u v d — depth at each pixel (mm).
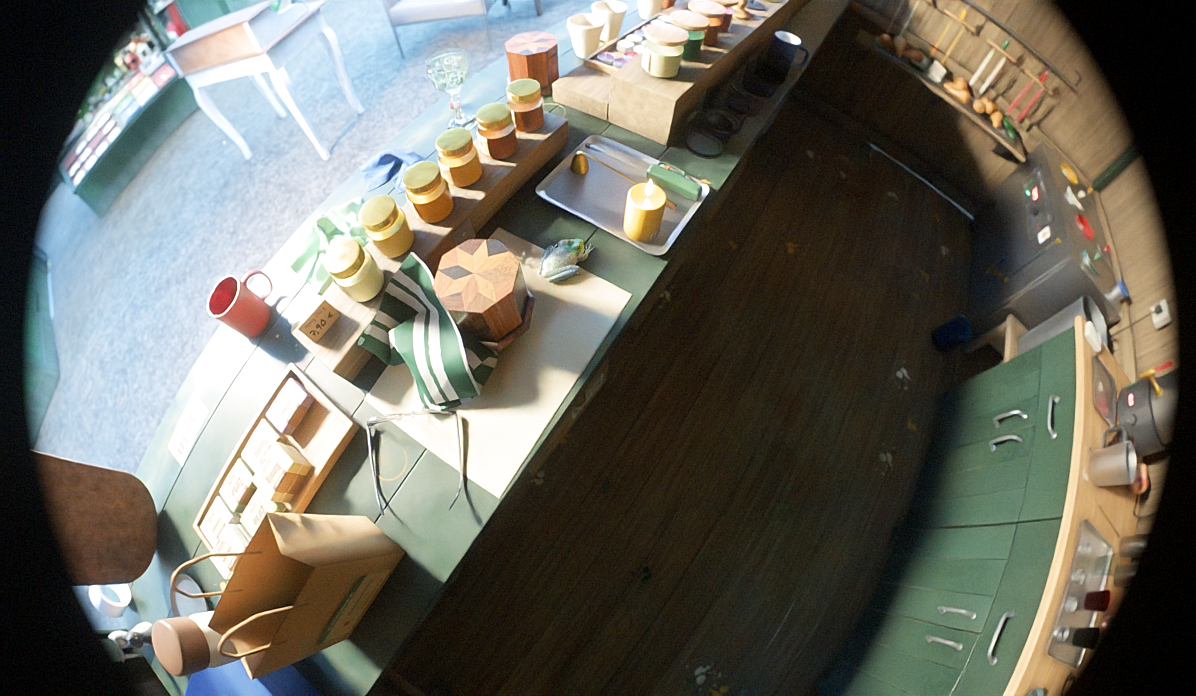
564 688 1150
